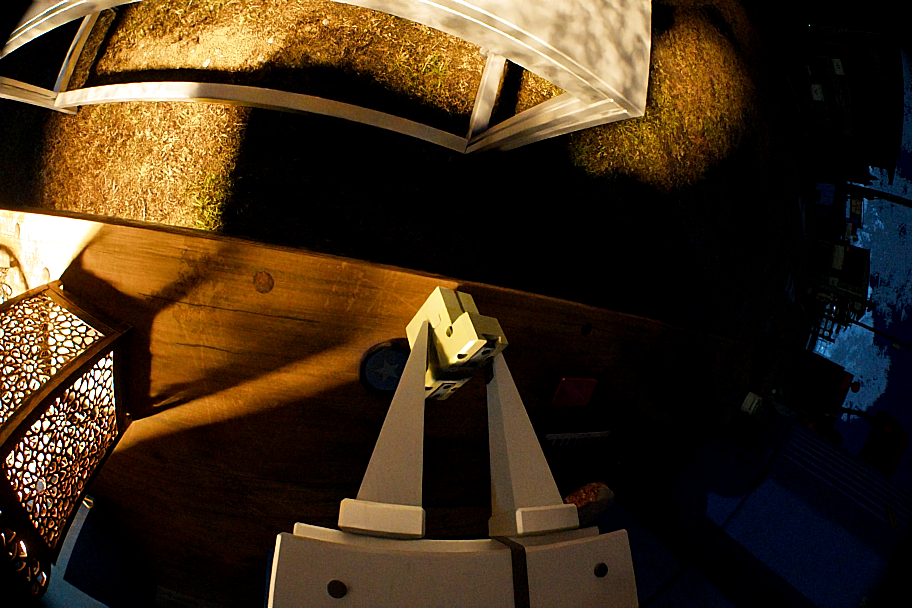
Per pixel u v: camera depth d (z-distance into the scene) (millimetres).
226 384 188
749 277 1731
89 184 382
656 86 927
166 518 185
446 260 836
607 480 244
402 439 116
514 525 98
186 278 159
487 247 858
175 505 188
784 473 382
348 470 247
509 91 752
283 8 470
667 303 1296
